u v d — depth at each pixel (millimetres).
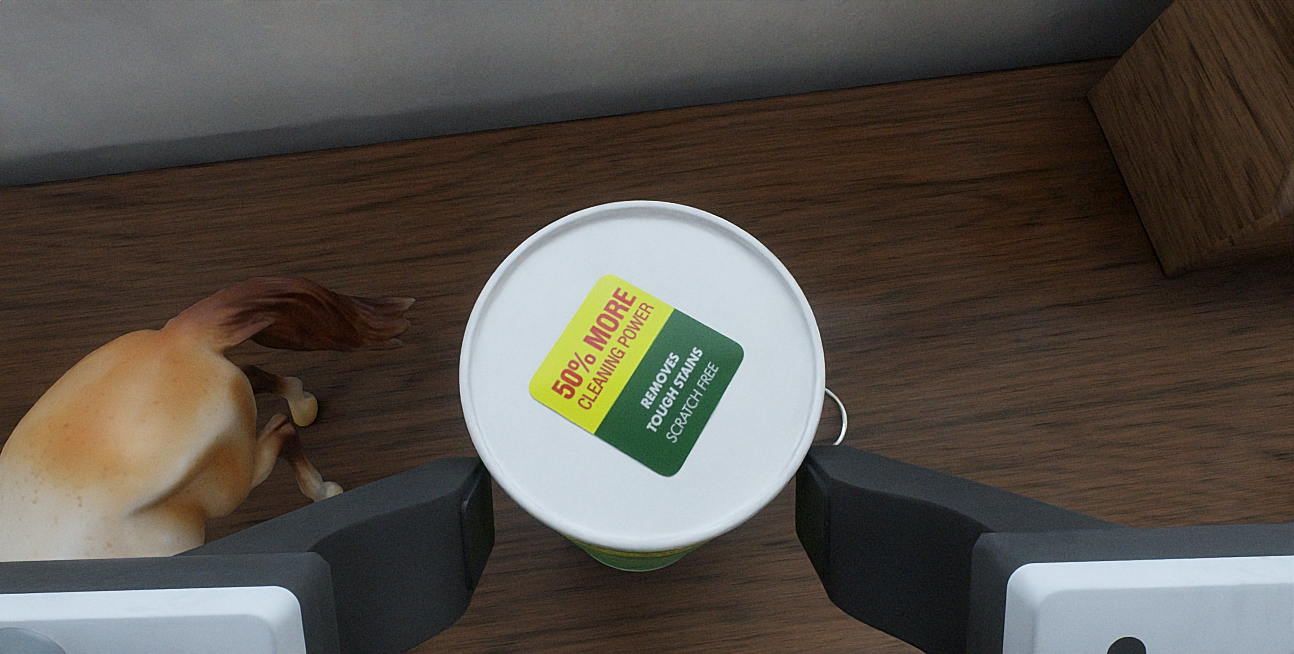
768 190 339
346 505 102
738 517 113
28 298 323
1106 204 335
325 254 330
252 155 381
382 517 98
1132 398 303
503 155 347
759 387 123
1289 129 257
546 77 355
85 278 326
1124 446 296
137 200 340
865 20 347
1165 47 305
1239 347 310
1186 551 56
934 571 95
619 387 123
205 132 359
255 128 361
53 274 327
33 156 358
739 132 351
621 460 119
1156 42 309
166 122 348
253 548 86
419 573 103
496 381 124
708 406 122
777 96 360
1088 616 51
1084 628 51
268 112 351
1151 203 324
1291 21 251
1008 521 86
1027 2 351
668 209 133
